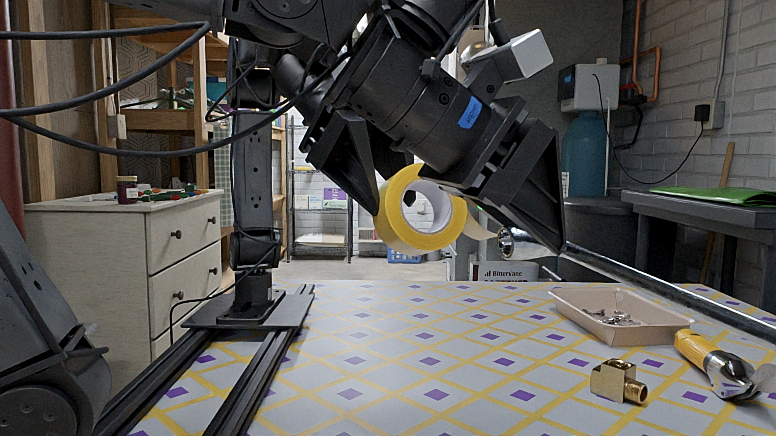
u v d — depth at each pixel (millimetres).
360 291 1219
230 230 3469
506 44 383
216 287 2683
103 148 332
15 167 1715
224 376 753
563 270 2241
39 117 1995
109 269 1927
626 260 2049
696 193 1566
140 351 1966
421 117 369
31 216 1899
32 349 315
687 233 2316
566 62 2698
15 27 1959
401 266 4925
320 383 734
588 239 2108
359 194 552
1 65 1658
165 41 3355
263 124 381
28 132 1981
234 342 886
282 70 590
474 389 722
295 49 557
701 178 2210
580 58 2696
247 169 877
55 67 2199
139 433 599
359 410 659
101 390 354
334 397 693
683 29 2357
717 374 699
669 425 632
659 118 2554
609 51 2694
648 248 1937
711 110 2059
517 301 1153
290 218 5335
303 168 4957
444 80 373
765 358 846
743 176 1959
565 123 2736
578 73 2445
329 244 5052
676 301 329
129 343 1962
